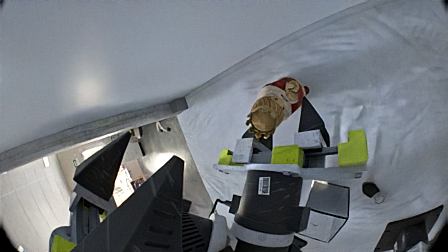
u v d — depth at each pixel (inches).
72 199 2.32
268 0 4.06
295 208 3.35
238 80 11.21
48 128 5.49
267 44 8.65
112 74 5.14
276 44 8.56
